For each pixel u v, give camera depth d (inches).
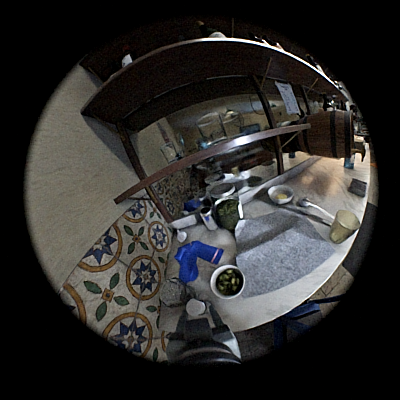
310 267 3.64
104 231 5.89
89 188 5.55
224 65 6.45
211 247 13.11
